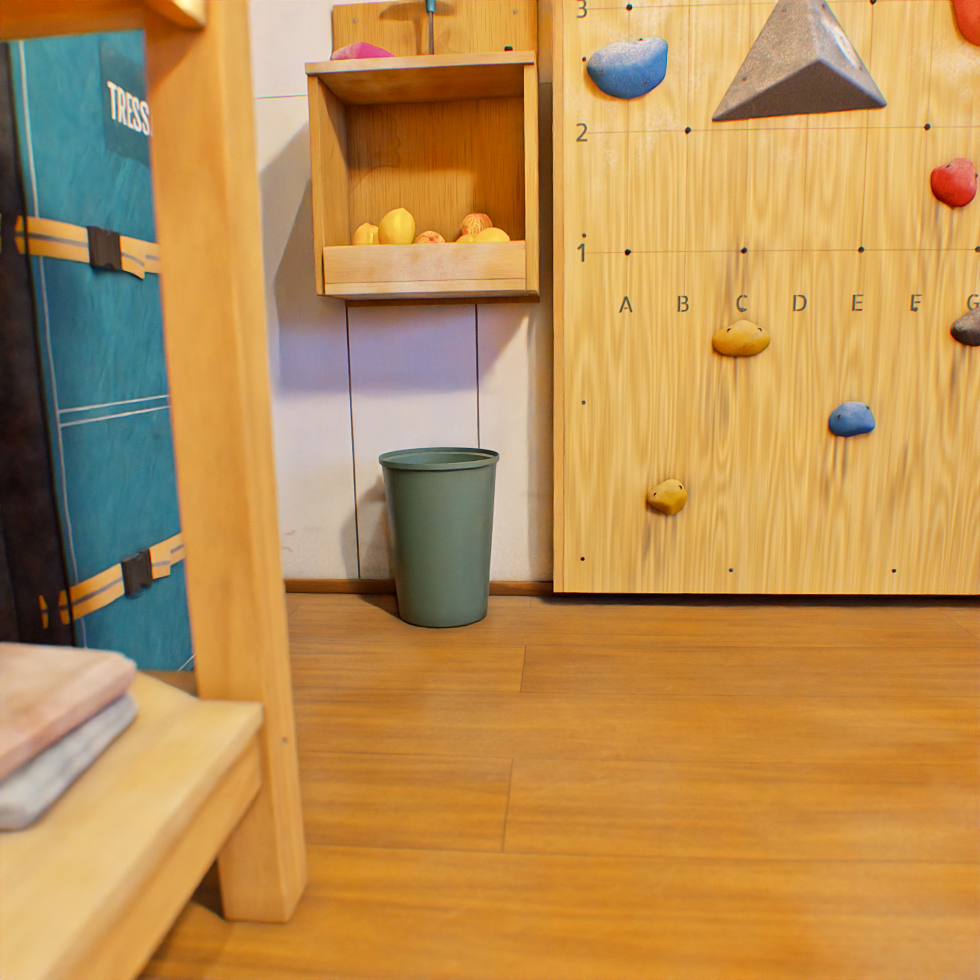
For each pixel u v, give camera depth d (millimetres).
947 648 1291
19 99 792
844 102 1291
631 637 1376
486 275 1301
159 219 582
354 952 664
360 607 1554
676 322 1401
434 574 1405
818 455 1426
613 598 1585
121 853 456
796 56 1245
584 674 1227
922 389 1387
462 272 1304
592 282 1400
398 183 1466
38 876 434
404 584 1440
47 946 382
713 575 1486
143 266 1035
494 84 1338
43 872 438
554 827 838
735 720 1066
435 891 740
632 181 1360
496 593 1611
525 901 725
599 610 1516
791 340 1390
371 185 1471
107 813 496
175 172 574
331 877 761
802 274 1367
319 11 1429
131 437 1018
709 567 1484
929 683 1162
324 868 775
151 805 505
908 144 1310
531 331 1514
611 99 1336
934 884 729
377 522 1614
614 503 1475
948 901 705
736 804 871
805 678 1193
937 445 1404
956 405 1388
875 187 1328
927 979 617
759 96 1282
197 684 689
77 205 891
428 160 1453
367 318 1535
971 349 1367
